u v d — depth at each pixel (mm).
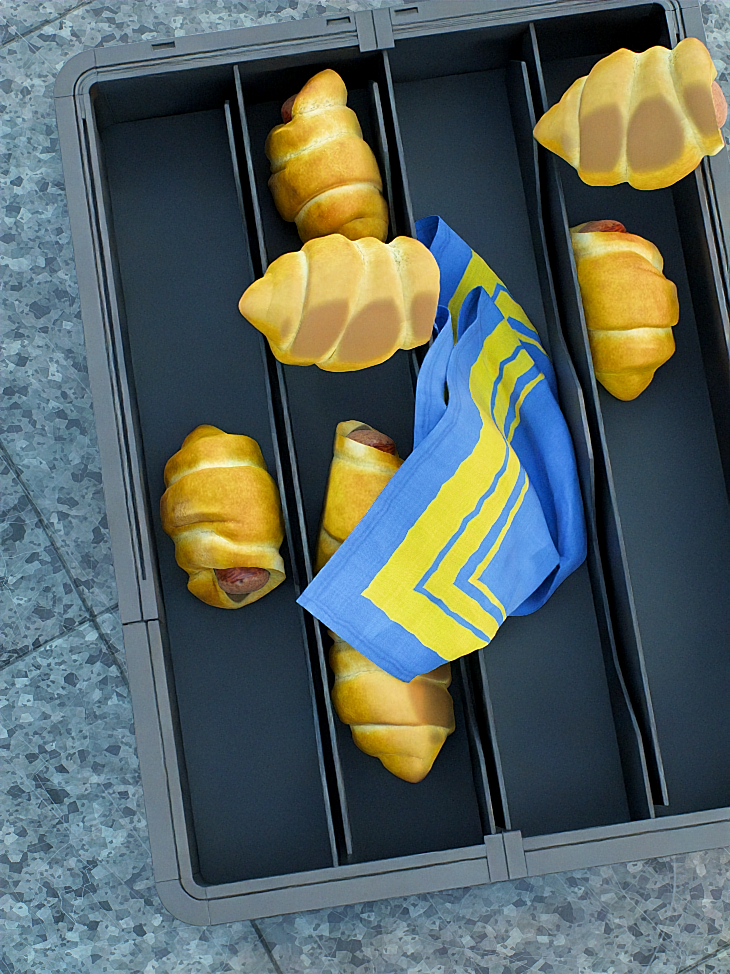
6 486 1005
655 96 898
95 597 995
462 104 1030
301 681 979
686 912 968
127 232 1018
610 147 918
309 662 944
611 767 972
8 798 978
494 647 982
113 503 918
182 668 980
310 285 885
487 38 974
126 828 976
